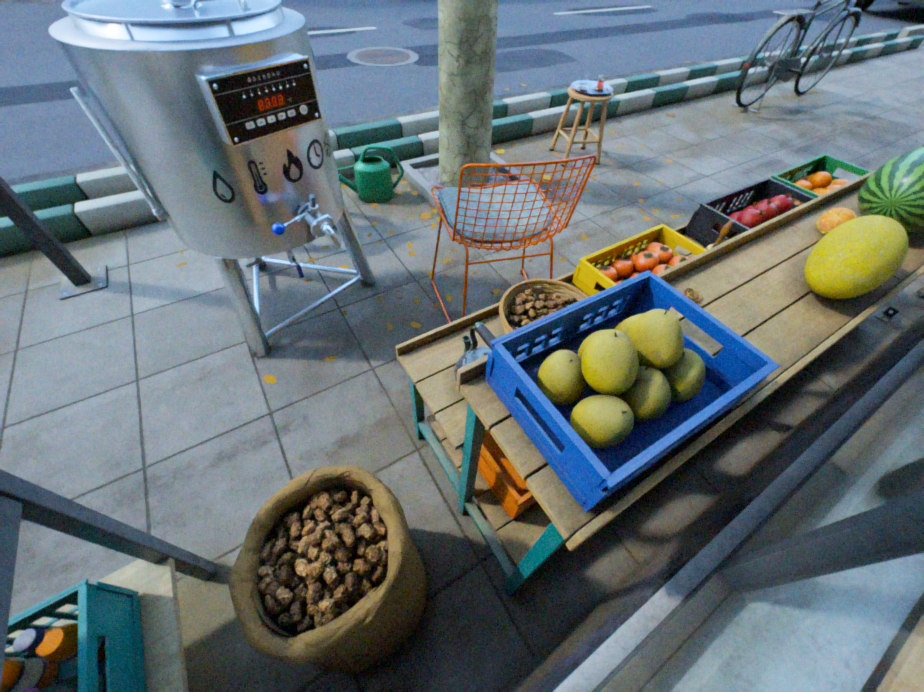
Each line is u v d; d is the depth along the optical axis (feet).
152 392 4.691
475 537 3.773
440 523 3.844
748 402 2.036
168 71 2.827
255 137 3.290
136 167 3.553
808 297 2.779
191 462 4.145
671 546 3.241
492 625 3.320
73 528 2.177
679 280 2.844
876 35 19.283
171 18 2.770
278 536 2.311
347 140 8.960
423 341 3.399
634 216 7.851
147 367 4.928
